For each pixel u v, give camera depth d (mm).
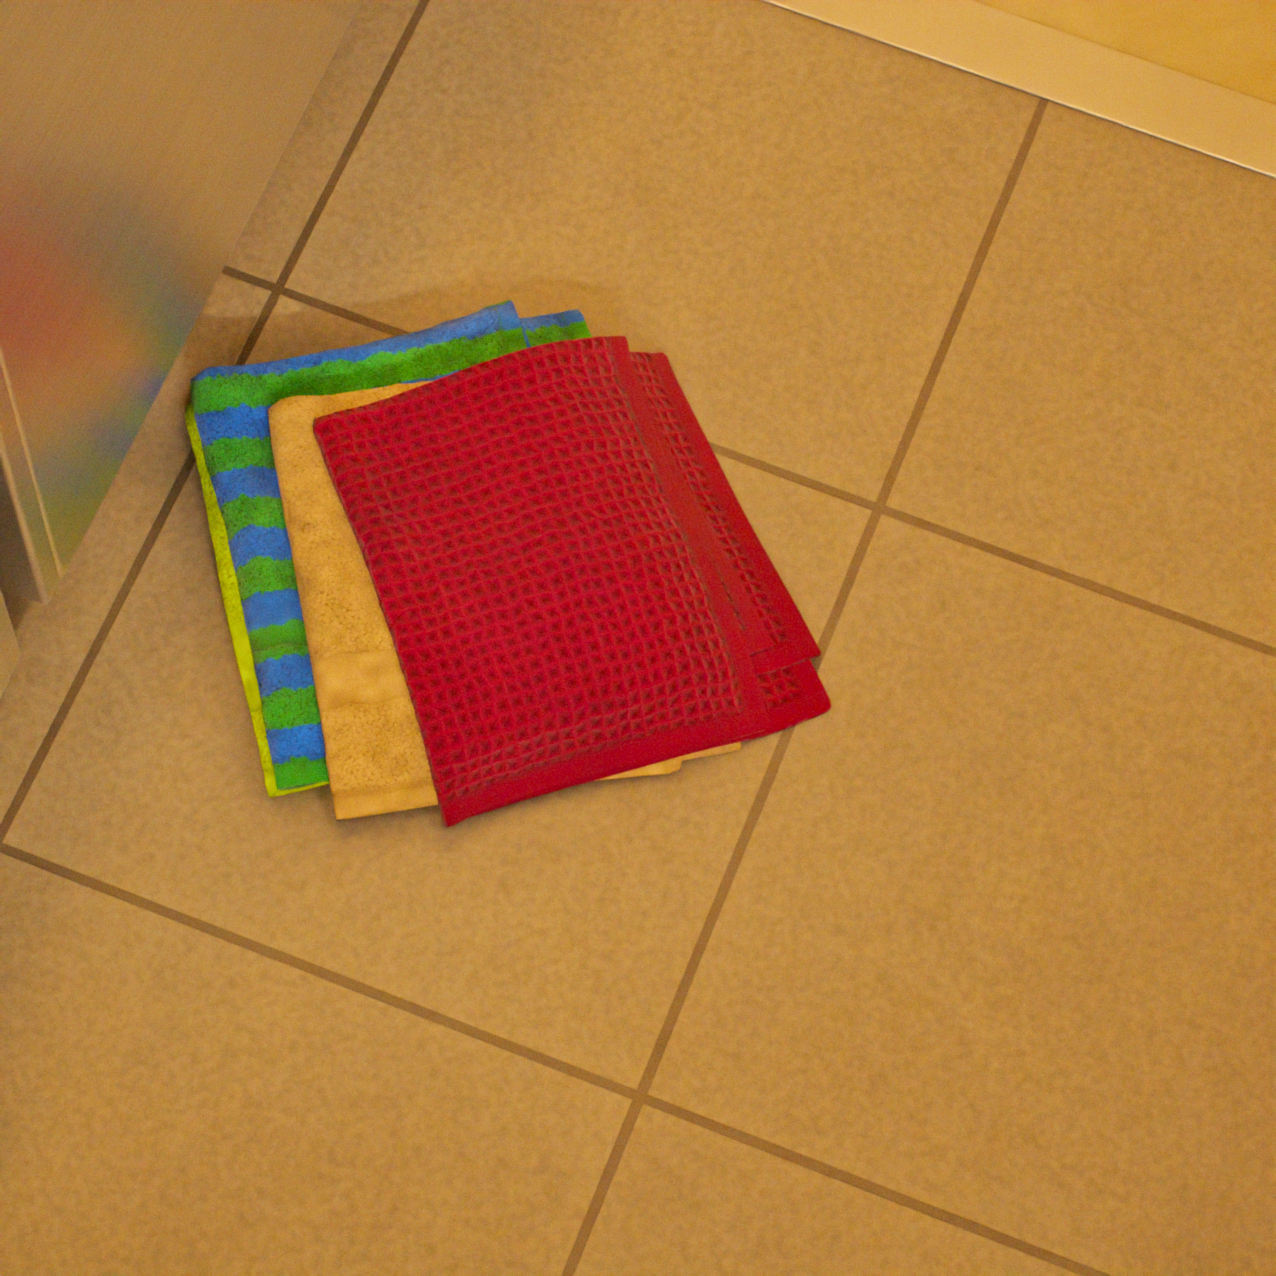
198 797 1484
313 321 1587
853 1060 1445
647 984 1456
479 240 1608
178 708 1502
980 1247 1413
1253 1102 1443
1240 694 1523
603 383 1528
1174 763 1508
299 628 1483
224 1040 1438
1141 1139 1435
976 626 1533
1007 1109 1438
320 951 1457
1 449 1285
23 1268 1394
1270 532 1558
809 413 1576
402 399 1505
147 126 1309
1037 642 1531
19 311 1243
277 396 1528
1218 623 1538
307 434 1501
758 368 1585
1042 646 1530
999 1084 1443
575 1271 1402
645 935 1465
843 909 1473
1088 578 1545
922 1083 1442
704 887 1475
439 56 1651
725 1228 1412
